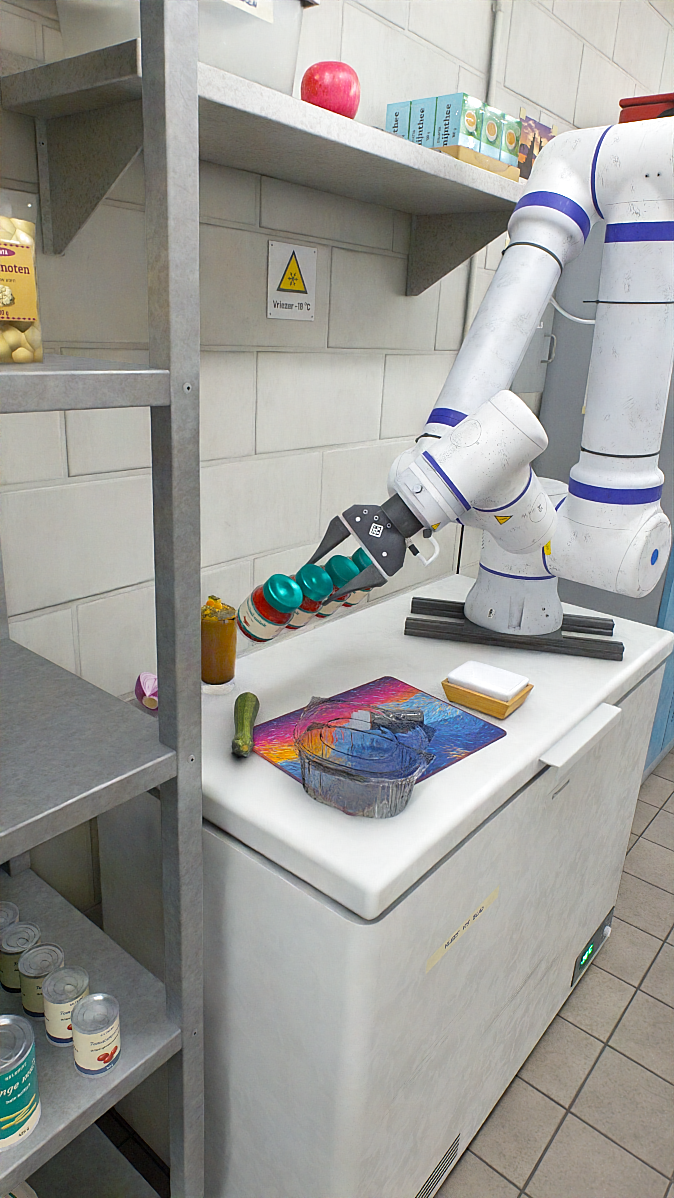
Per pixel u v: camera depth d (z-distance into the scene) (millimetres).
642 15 2259
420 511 1006
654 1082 1589
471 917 1121
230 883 1026
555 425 2343
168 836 882
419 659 1448
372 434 1742
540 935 1430
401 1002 998
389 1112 1061
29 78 924
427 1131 1205
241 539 1499
